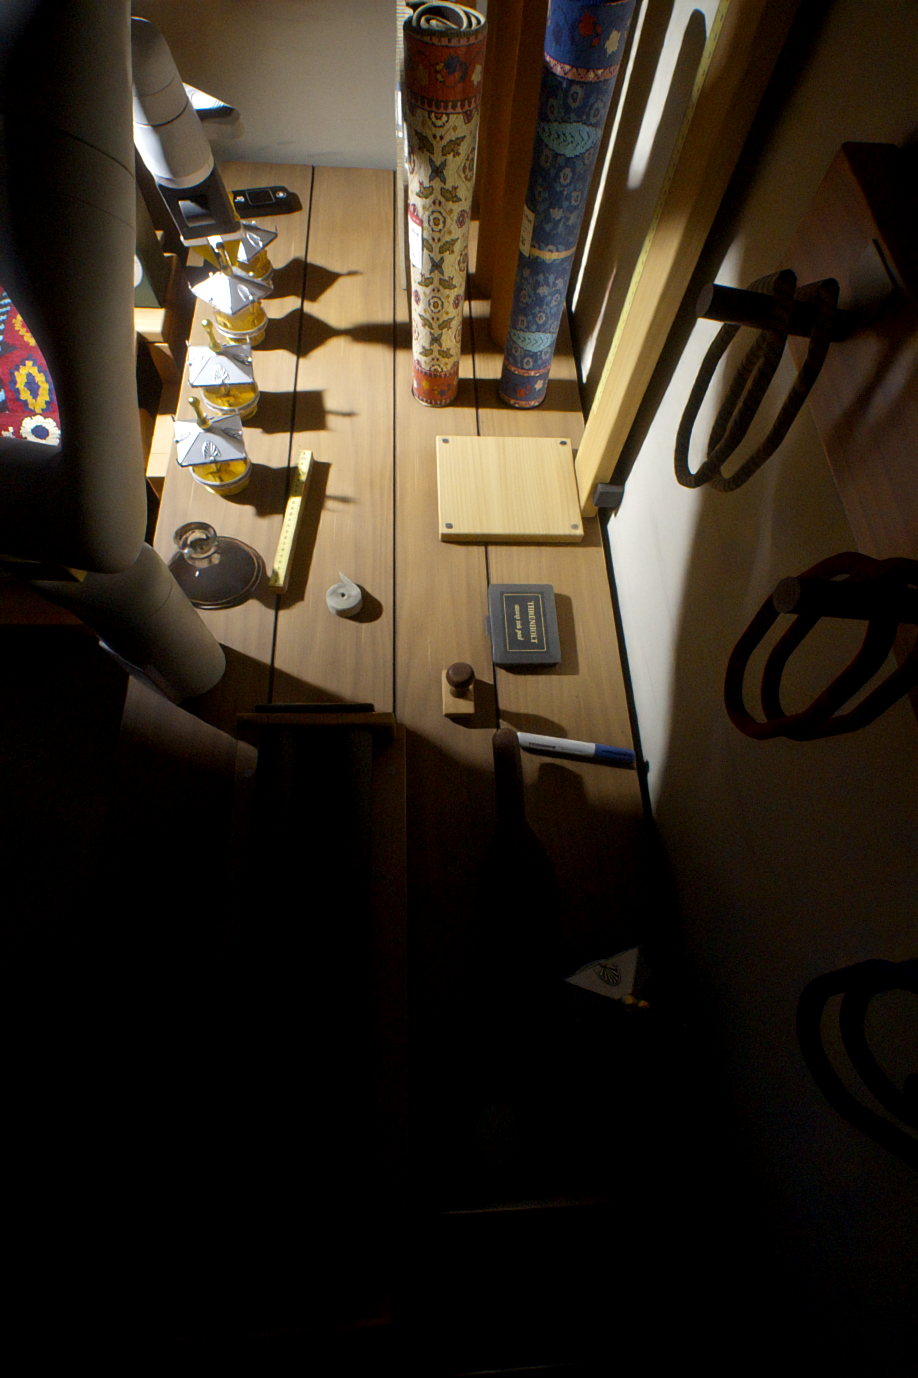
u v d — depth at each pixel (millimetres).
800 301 326
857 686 267
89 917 627
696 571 593
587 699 754
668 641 661
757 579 487
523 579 814
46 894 1395
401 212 906
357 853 598
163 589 566
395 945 622
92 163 370
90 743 1533
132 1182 548
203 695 725
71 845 1439
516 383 890
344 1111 515
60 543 442
